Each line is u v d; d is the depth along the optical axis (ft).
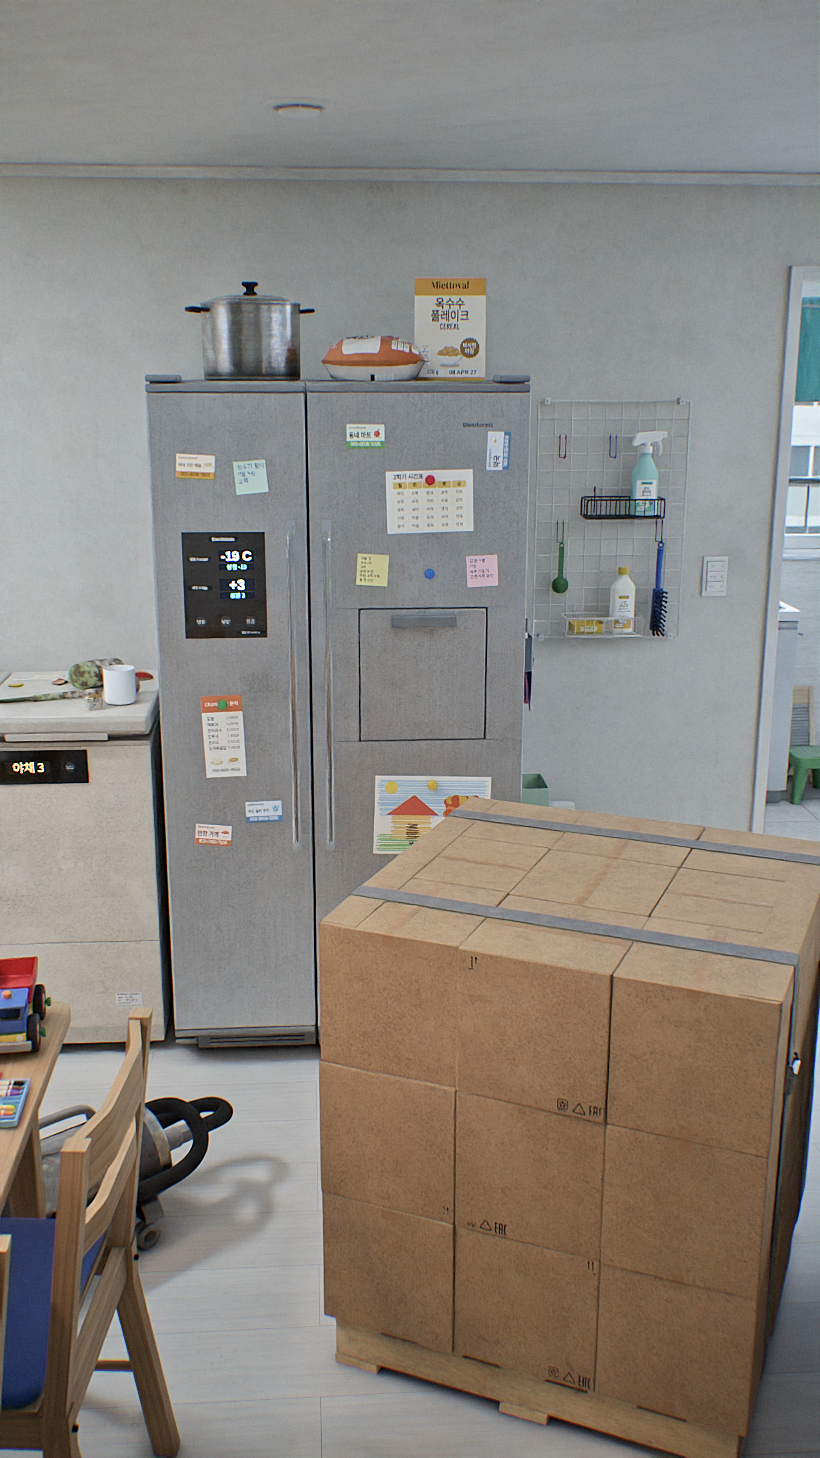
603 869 8.460
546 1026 7.213
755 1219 7.016
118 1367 7.557
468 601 11.032
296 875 11.529
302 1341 8.585
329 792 11.161
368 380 11.509
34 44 7.689
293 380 11.581
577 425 13.165
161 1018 12.131
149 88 8.890
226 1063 12.021
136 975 12.008
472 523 10.870
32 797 11.525
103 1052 12.211
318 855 11.497
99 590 13.237
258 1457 7.669
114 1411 8.006
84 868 11.720
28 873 11.695
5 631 13.273
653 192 12.666
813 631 20.015
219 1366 8.369
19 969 7.617
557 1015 7.172
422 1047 7.579
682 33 7.413
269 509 10.727
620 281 12.849
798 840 8.997
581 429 13.177
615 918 7.718
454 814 9.483
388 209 12.535
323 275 12.642
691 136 10.682
